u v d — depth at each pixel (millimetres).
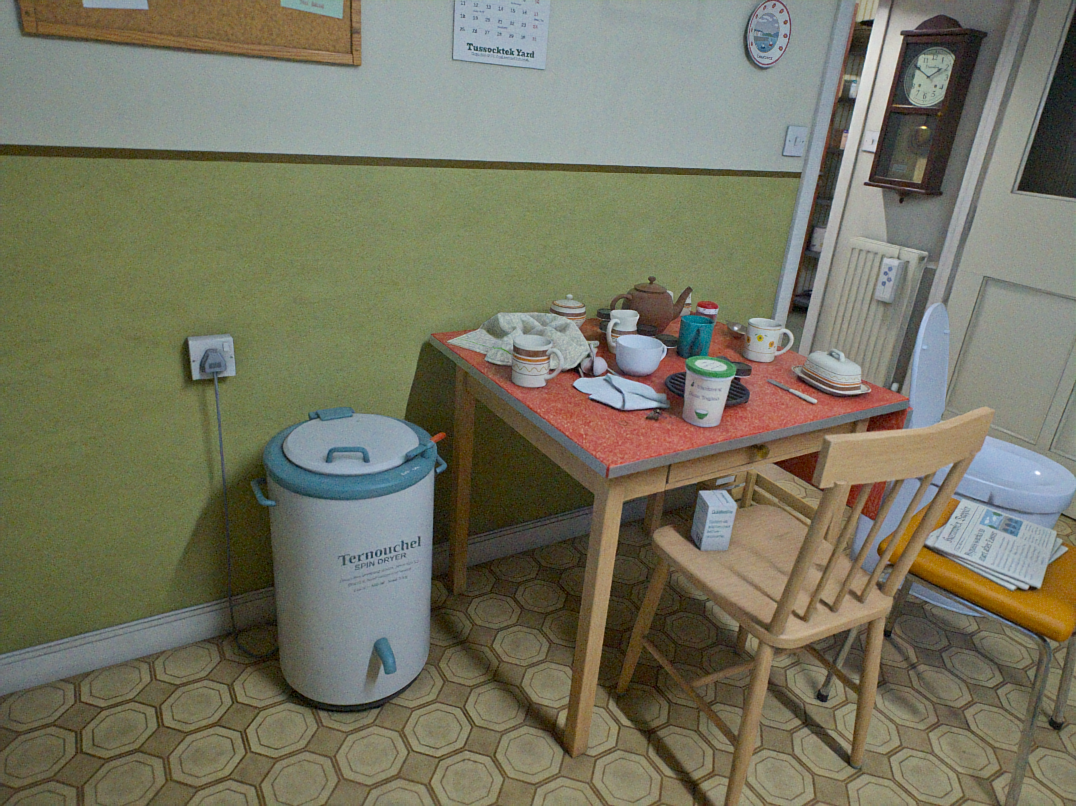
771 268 2391
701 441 1329
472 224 1776
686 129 2004
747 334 1794
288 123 1480
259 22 1382
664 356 1675
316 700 1594
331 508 1398
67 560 1572
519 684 1745
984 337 2928
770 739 1651
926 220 3211
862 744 1560
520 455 2128
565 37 1722
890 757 1631
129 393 1513
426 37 1558
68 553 1568
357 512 1409
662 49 1871
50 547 1544
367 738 1565
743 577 1443
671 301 1895
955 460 1232
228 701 1627
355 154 1571
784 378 1691
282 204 1532
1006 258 2806
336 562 1446
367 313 1720
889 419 1691
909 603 2170
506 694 1713
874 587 1447
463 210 1750
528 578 2134
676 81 1929
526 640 1889
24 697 1591
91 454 1518
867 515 1776
